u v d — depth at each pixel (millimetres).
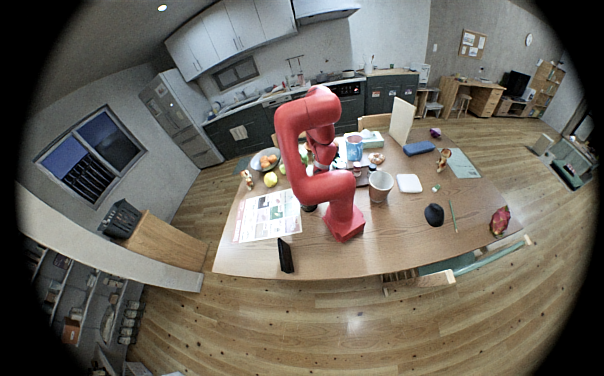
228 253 567
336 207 403
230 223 676
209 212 1760
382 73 1556
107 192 990
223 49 1348
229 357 679
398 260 409
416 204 516
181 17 848
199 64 1412
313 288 966
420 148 667
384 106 1933
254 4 986
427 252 393
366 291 868
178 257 1010
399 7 1073
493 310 449
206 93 2050
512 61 970
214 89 2017
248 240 591
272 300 956
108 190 1004
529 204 699
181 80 1531
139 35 657
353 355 613
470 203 437
